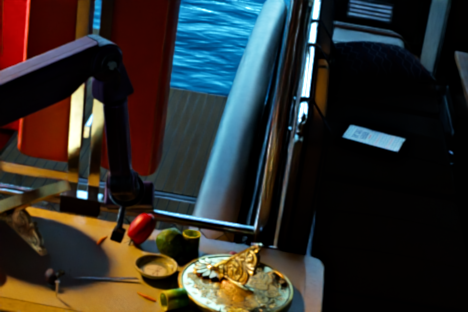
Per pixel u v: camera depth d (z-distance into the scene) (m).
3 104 1.721
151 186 2.114
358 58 4.083
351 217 3.061
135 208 2.134
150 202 2.105
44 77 1.762
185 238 2.414
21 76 1.732
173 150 6.288
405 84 4.095
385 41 5.069
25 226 2.355
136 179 2.017
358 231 2.985
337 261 2.821
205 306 2.205
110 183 1.996
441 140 3.715
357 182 3.330
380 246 2.917
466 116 3.973
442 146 3.668
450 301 2.717
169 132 6.518
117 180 1.996
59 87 1.791
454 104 4.084
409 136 3.683
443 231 3.067
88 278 2.273
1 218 2.401
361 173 3.361
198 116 6.813
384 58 4.095
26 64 1.765
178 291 2.209
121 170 1.973
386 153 3.495
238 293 2.272
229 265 2.296
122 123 1.919
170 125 6.618
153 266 2.347
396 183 3.336
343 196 3.184
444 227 3.093
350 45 4.201
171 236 2.383
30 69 1.749
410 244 2.953
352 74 4.013
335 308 2.719
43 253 2.329
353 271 2.781
